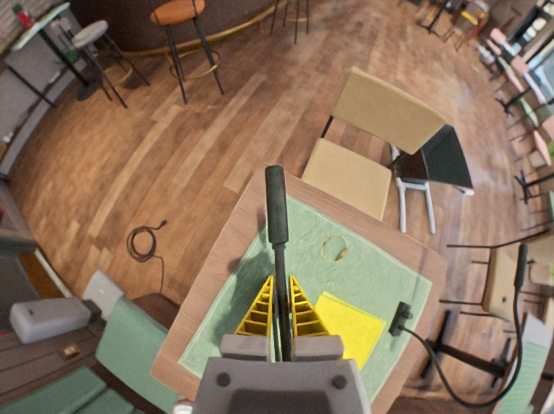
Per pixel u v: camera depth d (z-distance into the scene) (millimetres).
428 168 1211
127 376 537
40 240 1108
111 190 1240
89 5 998
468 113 1588
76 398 325
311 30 1841
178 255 1128
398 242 425
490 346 877
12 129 1185
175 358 346
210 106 1444
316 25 1891
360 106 595
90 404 346
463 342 927
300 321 111
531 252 509
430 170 1193
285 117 1415
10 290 594
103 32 852
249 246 419
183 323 371
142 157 1315
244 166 1294
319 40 1772
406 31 2084
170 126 1391
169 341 357
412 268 406
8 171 1310
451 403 696
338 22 1958
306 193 456
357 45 1785
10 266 723
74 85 1647
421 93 1598
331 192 764
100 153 1332
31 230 1127
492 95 1827
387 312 377
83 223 1165
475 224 1199
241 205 446
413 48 1908
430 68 1784
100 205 1207
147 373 550
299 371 66
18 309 416
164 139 1357
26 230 1085
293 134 1372
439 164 1117
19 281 714
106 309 936
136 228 1161
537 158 1321
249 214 440
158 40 1460
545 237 398
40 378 340
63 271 1054
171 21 773
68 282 1034
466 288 1053
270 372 66
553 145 1091
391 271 404
